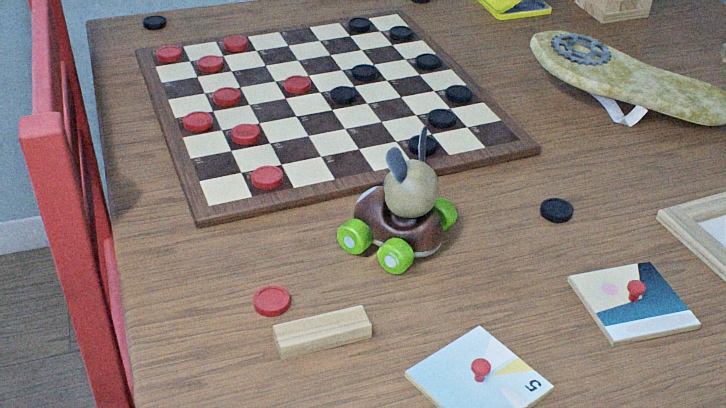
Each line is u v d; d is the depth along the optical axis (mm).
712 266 717
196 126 860
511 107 938
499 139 860
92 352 817
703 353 639
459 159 830
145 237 743
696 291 696
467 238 748
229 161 820
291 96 926
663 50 1059
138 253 725
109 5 1585
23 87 1629
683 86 912
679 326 653
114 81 973
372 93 934
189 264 714
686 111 879
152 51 1009
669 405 598
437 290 692
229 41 1020
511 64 1022
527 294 690
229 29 1090
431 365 617
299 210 778
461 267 716
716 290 697
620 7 1116
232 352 633
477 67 1014
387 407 593
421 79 962
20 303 1711
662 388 611
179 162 818
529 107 938
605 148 872
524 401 591
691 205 775
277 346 631
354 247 717
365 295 686
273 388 605
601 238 751
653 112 933
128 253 725
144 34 1075
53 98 742
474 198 797
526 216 775
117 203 782
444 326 659
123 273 704
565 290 694
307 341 624
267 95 927
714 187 818
